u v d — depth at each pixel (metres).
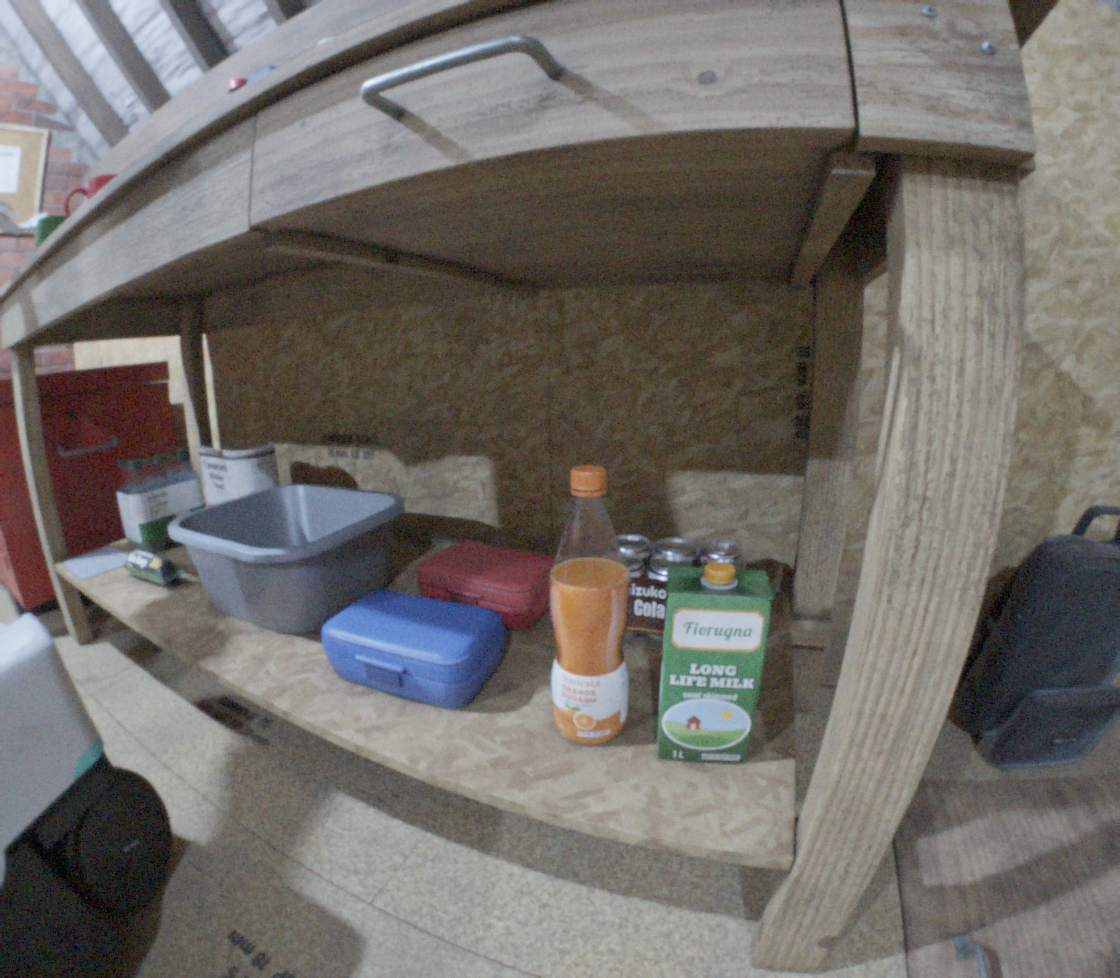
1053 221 0.578
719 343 0.807
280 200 0.314
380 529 0.775
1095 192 0.535
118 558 0.850
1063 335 0.614
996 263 0.208
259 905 0.402
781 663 0.610
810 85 0.200
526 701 0.550
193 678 0.818
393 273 0.918
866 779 0.291
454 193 0.321
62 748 0.293
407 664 0.520
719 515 0.869
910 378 0.238
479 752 0.464
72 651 0.804
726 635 0.412
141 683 0.765
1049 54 0.494
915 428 0.242
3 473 0.737
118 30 0.946
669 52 0.216
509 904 0.465
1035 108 0.537
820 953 0.340
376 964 0.365
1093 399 0.614
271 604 0.633
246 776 0.606
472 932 0.423
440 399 0.997
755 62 0.205
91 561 0.817
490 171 0.280
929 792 0.577
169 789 0.539
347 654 0.543
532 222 0.413
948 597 0.252
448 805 0.615
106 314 0.911
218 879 0.420
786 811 0.378
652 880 0.501
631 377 0.866
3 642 0.283
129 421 1.076
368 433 1.077
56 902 0.211
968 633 0.252
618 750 0.471
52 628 0.869
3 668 0.256
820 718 0.781
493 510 1.012
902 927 0.382
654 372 0.852
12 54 0.885
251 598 0.645
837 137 0.211
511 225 0.420
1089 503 0.646
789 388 0.787
